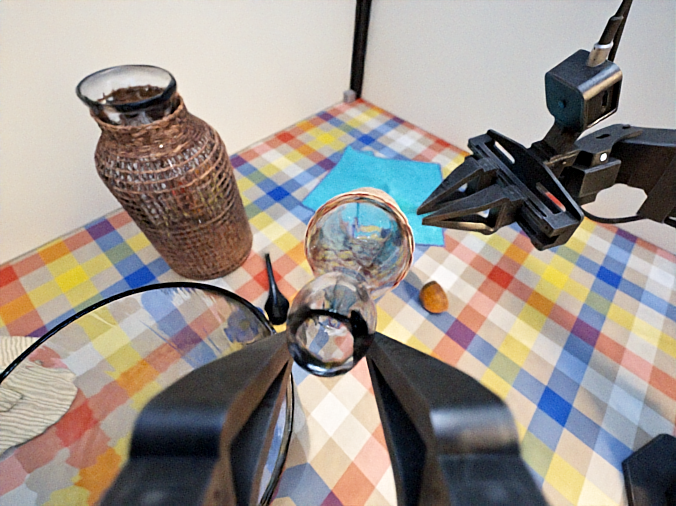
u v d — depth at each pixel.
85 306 0.476
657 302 0.548
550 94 0.250
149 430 0.062
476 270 0.565
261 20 0.594
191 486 0.057
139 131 0.316
